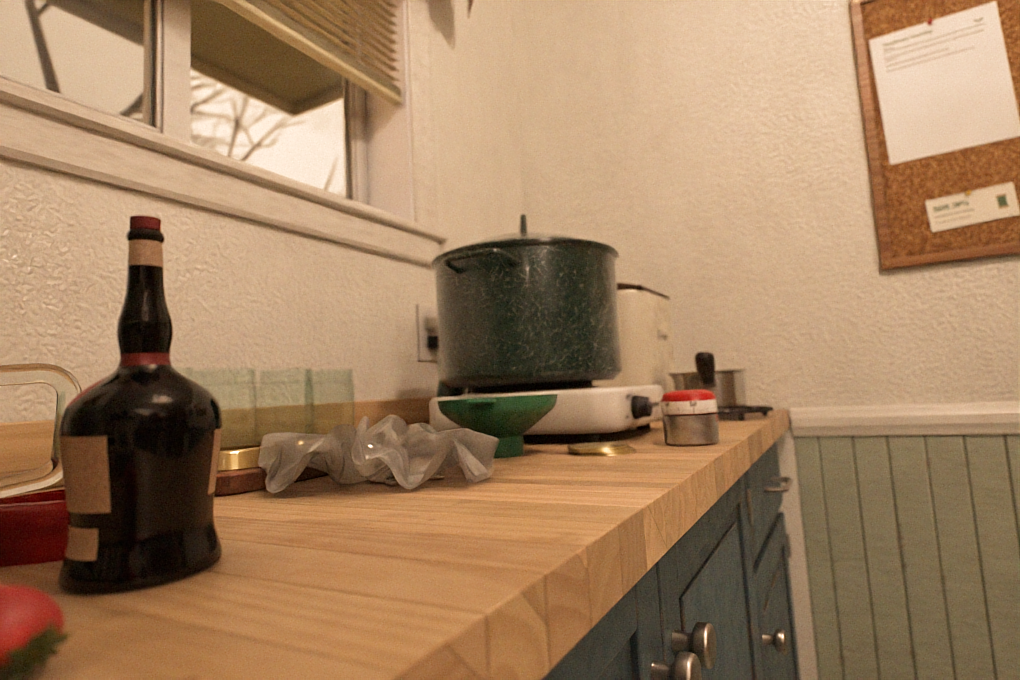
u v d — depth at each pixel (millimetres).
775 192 1330
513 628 209
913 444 1177
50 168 640
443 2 1383
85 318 659
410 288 1171
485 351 795
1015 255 1120
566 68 1604
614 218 1510
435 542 292
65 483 248
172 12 867
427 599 211
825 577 1235
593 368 807
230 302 819
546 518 332
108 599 232
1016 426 1097
